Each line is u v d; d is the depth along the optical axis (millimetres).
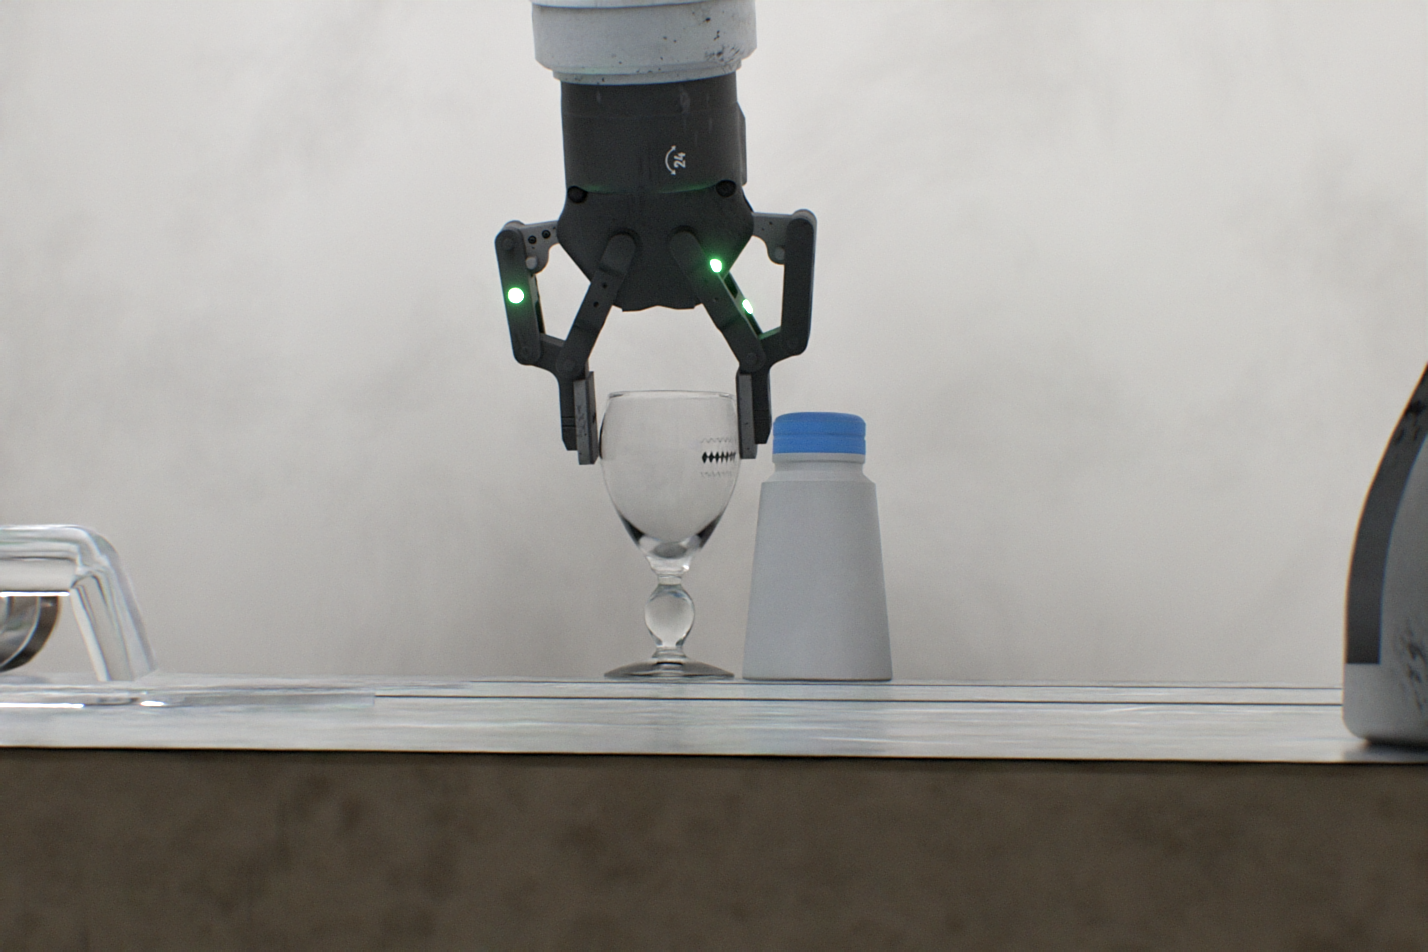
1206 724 734
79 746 542
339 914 518
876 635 1657
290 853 520
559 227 1736
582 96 1704
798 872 506
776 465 1674
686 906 509
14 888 528
